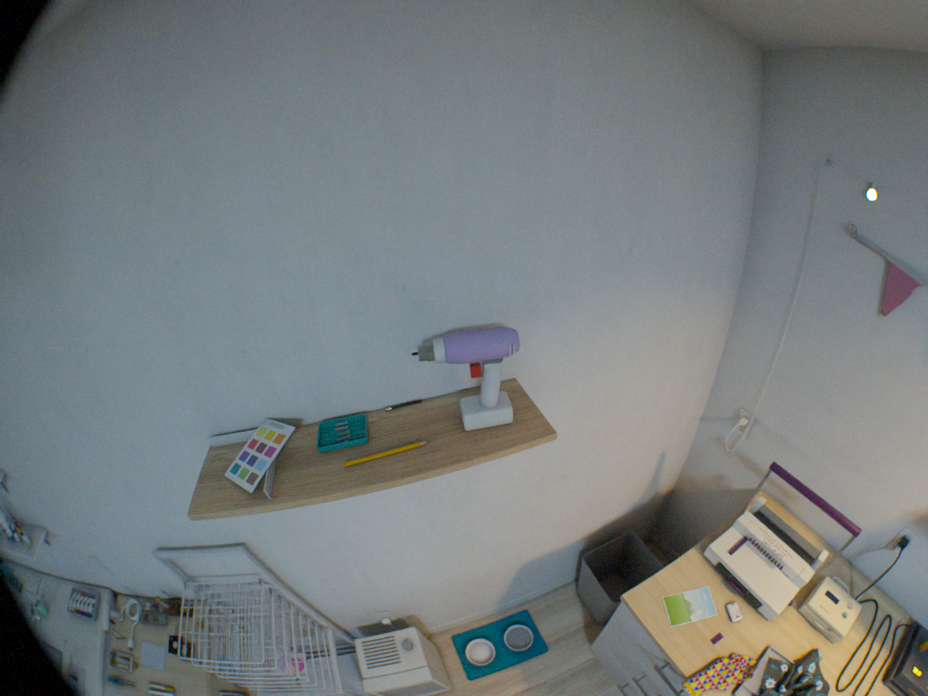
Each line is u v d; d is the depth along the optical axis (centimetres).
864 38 37.5
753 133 81.7
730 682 44.5
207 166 33.0
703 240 88.3
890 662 27.1
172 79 22.7
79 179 17.2
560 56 51.2
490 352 54.4
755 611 62.4
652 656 66.5
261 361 49.3
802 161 73.7
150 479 40.7
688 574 78.3
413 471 50.5
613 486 121.3
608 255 75.1
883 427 62.0
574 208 66.4
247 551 57.5
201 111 28.5
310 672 77.4
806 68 60.2
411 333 61.6
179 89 24.4
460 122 49.9
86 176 18.2
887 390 61.1
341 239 49.1
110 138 19.2
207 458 43.6
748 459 110.9
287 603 67.7
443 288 61.0
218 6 20.8
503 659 110.4
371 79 40.4
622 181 68.7
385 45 38.6
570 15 47.8
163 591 46.3
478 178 55.5
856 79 48.3
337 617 87.0
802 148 72.2
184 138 28.7
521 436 59.5
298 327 50.8
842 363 74.6
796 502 90.2
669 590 74.5
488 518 95.3
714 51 63.9
